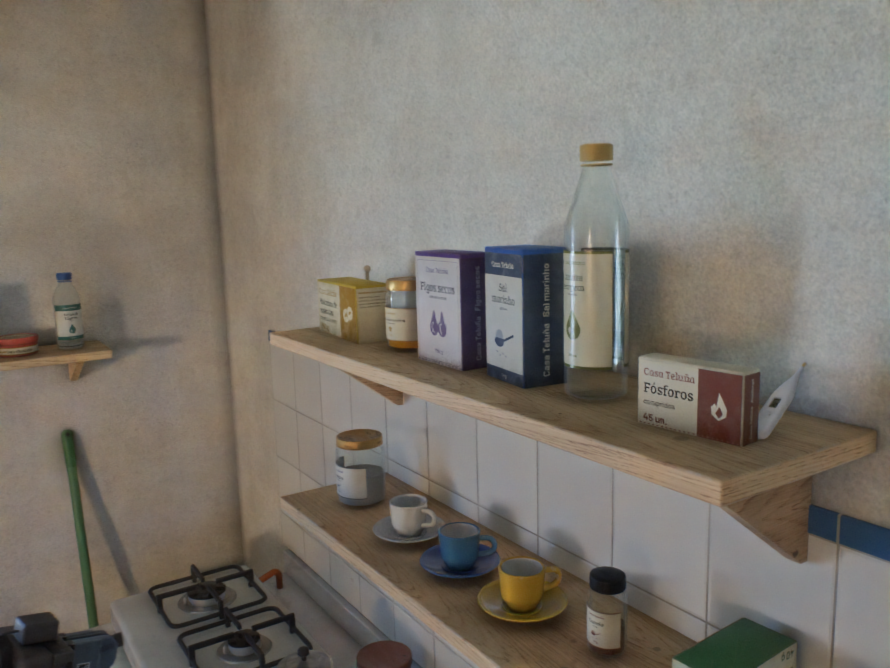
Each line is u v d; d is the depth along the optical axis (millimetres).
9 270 1971
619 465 688
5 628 848
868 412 723
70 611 2148
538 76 1050
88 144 2036
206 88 2182
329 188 1621
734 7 793
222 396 2311
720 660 753
